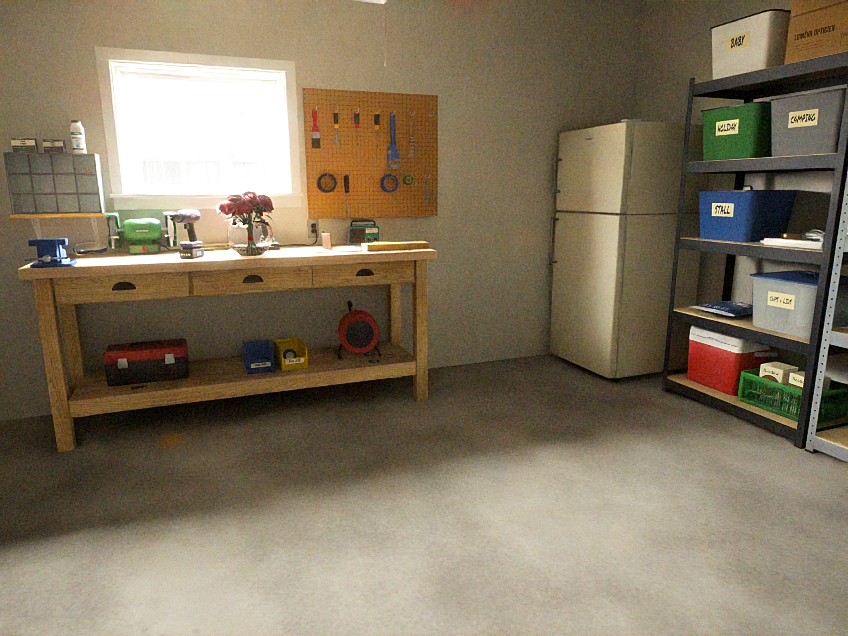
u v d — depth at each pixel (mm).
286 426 3095
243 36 3244
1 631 1660
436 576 1887
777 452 2762
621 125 3412
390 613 1723
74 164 2944
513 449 2807
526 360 4271
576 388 3664
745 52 2949
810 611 1723
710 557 1977
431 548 2035
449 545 2051
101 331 3285
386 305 3877
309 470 2606
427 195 3779
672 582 1853
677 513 2247
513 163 4005
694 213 3701
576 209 3878
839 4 2563
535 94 3960
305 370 3246
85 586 1847
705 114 3193
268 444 2876
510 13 3780
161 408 3360
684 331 3872
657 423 3111
